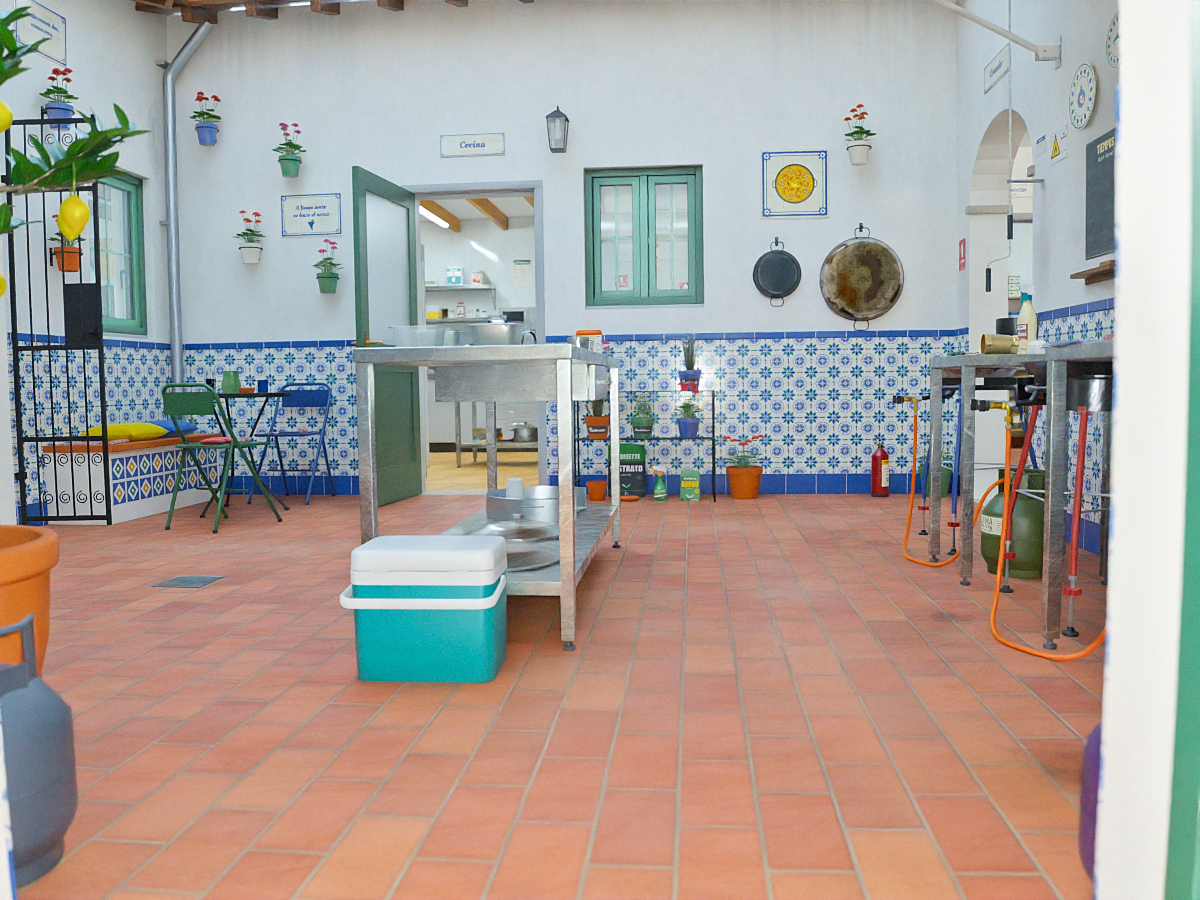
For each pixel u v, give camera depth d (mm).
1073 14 4064
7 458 4928
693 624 2894
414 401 6322
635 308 6299
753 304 6167
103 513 5153
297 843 1513
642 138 6156
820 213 6076
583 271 6254
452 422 10410
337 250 6399
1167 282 917
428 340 2974
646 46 6110
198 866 1435
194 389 6556
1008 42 4458
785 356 6162
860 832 1530
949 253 6026
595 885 1380
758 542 4360
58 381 5290
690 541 4415
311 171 6377
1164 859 917
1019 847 1462
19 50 1933
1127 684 1008
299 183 6390
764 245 6133
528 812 1625
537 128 6214
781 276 6076
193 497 6032
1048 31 4363
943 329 6065
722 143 6110
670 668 2449
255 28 6342
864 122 6017
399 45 6259
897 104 5989
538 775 1781
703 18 6063
